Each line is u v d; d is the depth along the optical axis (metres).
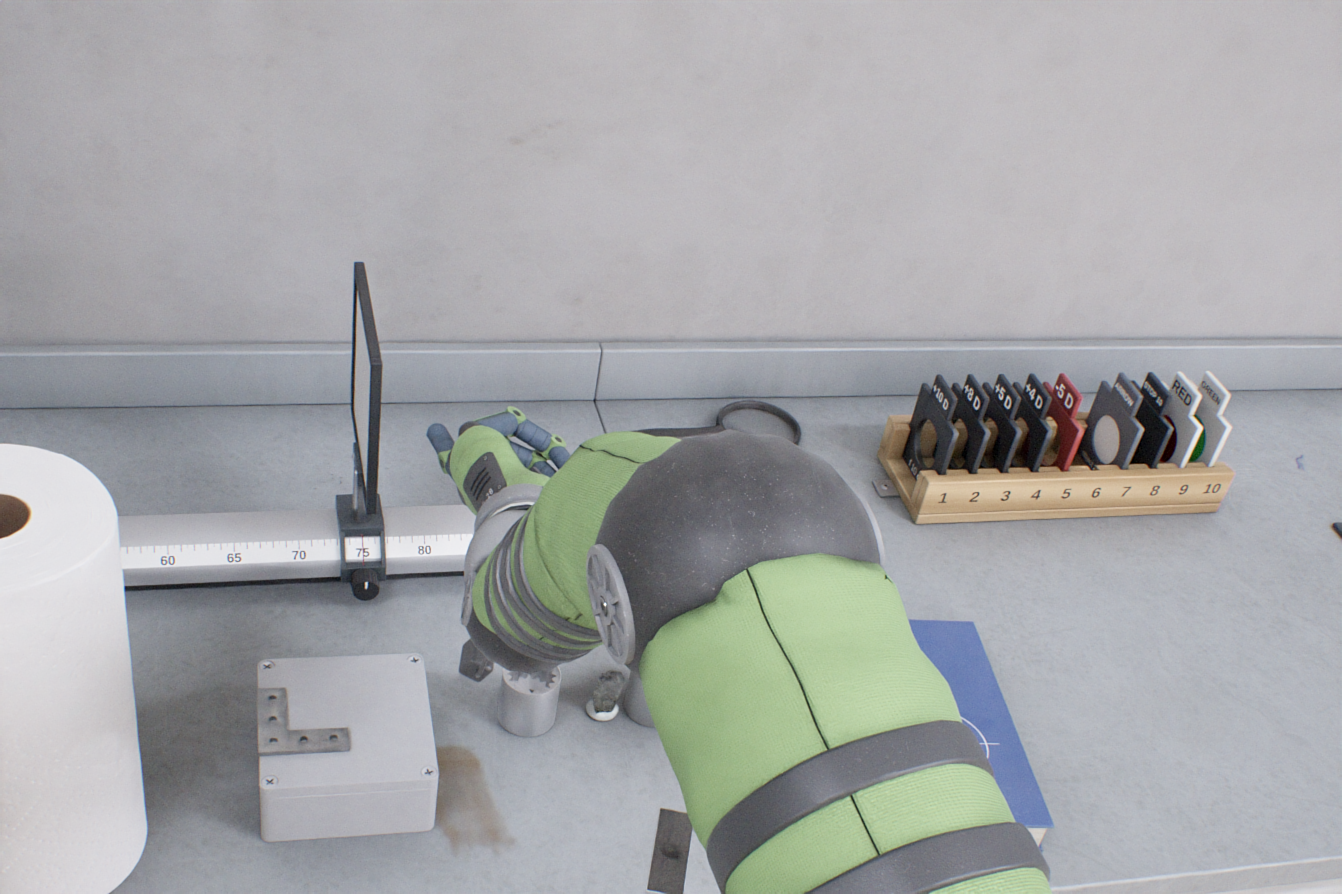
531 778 1.115
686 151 1.378
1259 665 1.337
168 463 1.333
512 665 0.889
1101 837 1.152
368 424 1.092
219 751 1.092
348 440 1.396
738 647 0.485
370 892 1.018
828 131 1.399
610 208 1.398
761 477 0.514
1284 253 1.623
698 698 0.493
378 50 1.252
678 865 1.073
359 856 1.039
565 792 1.110
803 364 1.533
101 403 1.375
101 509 0.855
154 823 1.036
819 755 0.461
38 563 0.813
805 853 0.454
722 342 1.508
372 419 1.085
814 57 1.347
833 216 1.460
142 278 1.335
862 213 1.466
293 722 1.050
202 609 1.200
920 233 1.496
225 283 1.357
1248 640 1.362
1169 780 1.210
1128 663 1.313
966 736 0.479
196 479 1.322
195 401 1.397
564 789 1.112
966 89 1.404
